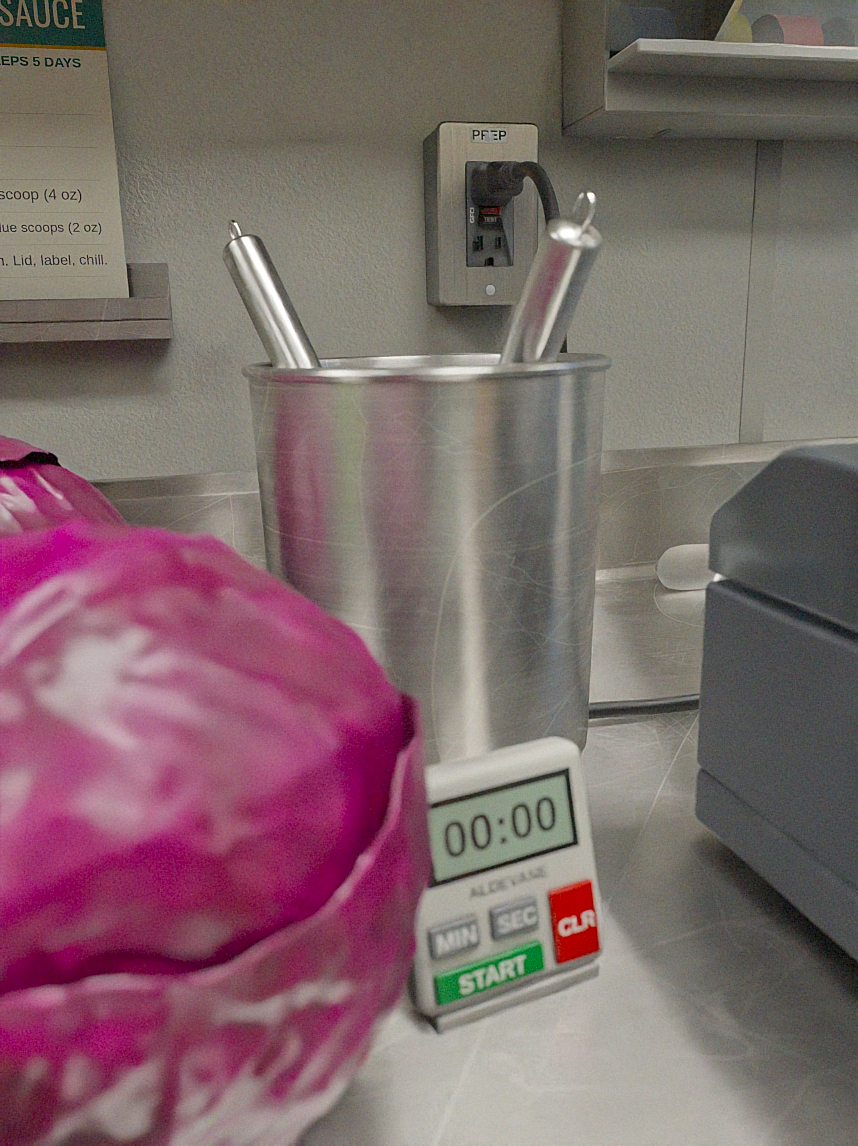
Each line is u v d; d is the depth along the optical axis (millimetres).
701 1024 264
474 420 340
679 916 312
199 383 648
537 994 274
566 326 337
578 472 373
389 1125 233
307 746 175
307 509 365
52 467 399
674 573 685
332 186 636
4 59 567
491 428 343
